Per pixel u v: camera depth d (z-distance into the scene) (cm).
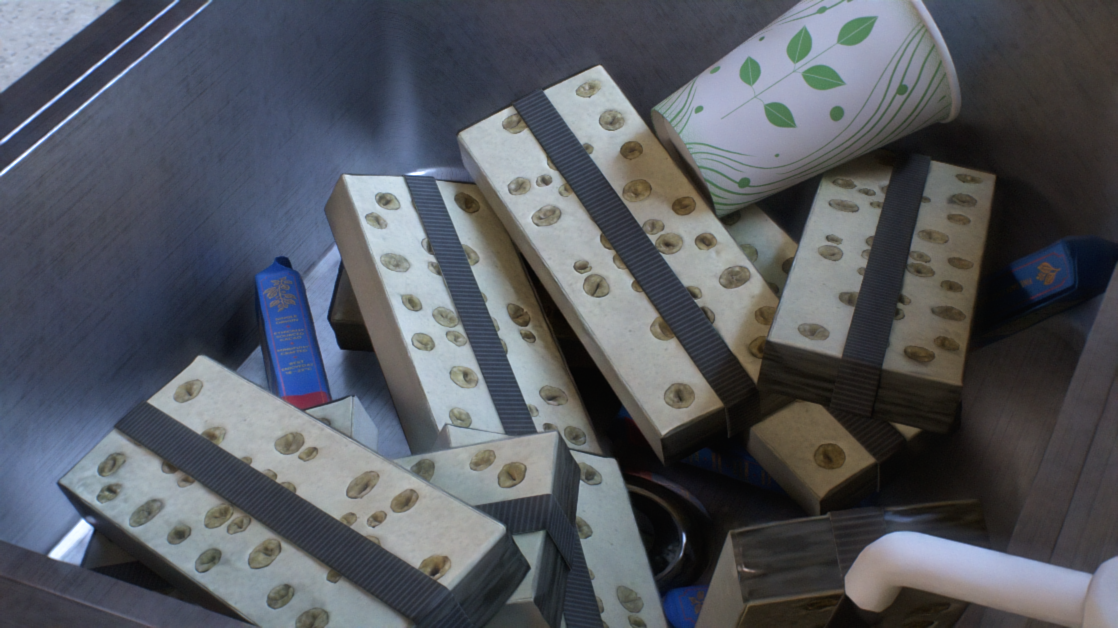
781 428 79.6
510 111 87.8
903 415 73.5
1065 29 85.5
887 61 81.6
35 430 77.7
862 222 82.2
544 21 95.8
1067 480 59.6
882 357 73.1
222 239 87.5
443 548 63.5
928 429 73.5
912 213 83.2
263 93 88.4
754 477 82.4
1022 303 81.8
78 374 79.6
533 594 64.5
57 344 77.9
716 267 81.6
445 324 81.8
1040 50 86.4
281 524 67.0
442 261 84.1
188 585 67.8
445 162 101.9
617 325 80.7
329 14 92.3
